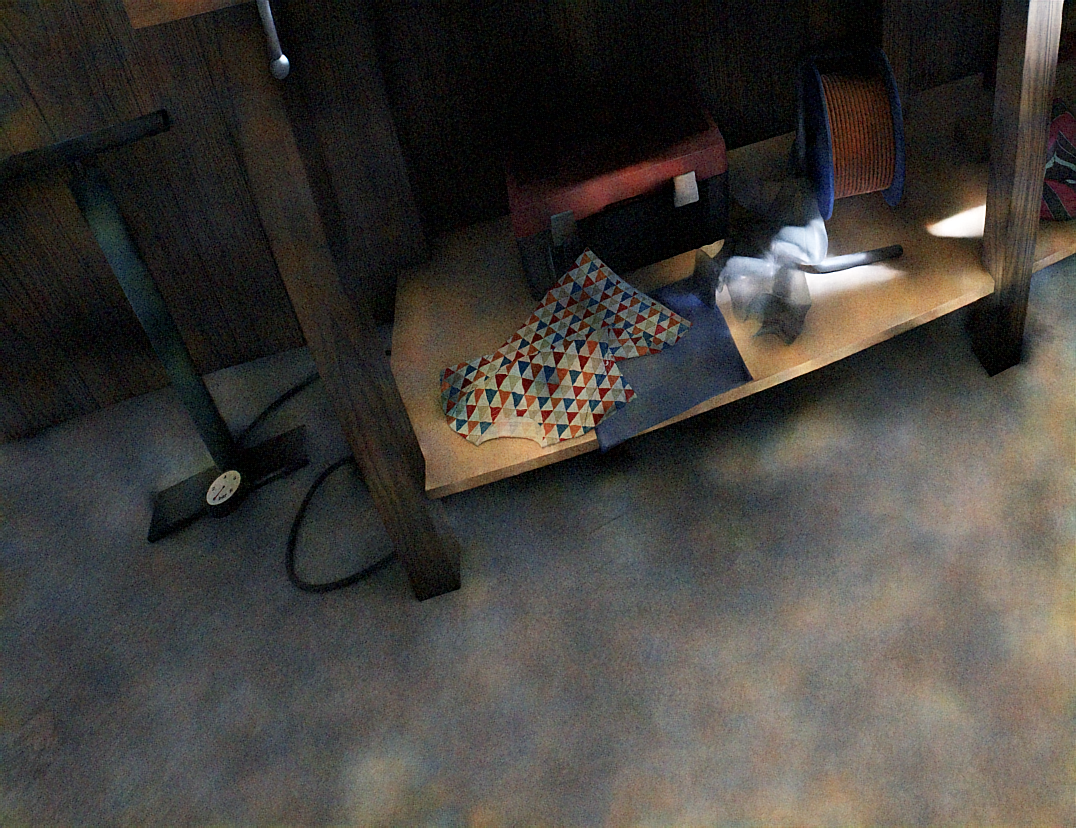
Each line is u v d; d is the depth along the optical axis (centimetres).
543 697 93.7
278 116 73.9
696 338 124.0
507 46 141.8
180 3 63.0
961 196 150.5
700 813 83.2
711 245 141.9
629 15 149.9
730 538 114.5
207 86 119.9
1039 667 95.7
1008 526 113.9
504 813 82.7
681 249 139.5
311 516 113.2
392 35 131.9
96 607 102.2
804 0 164.5
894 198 138.1
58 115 111.2
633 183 130.3
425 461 103.2
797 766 87.5
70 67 109.8
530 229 124.4
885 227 144.4
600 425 110.0
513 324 125.9
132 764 88.0
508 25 140.6
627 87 154.7
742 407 135.2
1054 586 105.1
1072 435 126.4
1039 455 123.9
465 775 85.7
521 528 114.6
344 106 131.9
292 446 121.6
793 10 164.2
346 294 83.8
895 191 137.0
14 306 117.9
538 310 127.8
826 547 113.0
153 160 119.5
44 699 94.5
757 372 118.3
